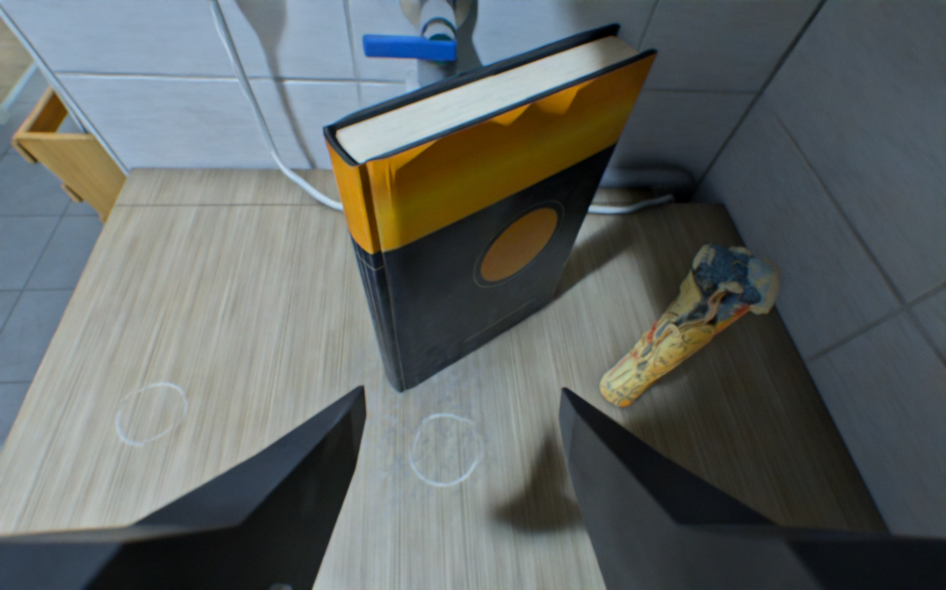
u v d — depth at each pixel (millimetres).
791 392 385
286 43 367
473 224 225
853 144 353
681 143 495
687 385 380
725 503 74
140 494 302
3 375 1209
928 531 308
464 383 363
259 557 72
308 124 434
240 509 70
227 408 337
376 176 163
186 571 56
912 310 314
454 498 317
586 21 373
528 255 298
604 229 466
